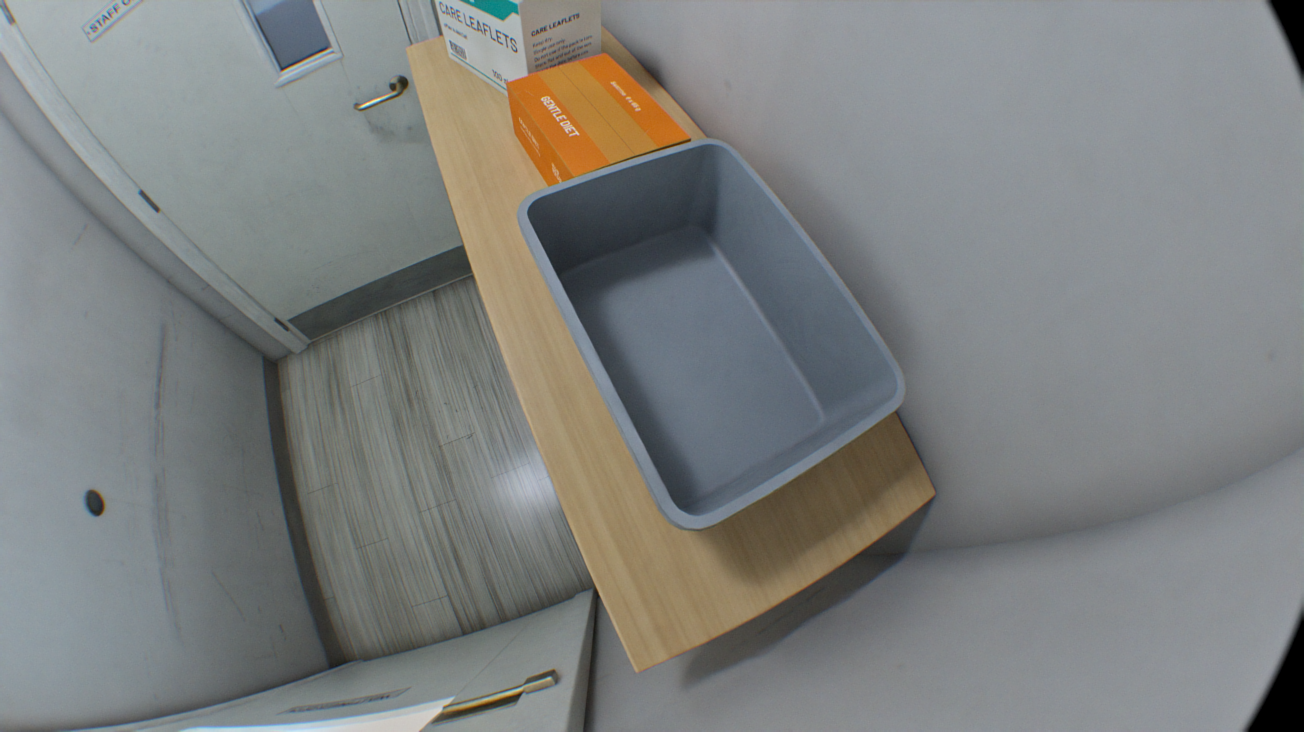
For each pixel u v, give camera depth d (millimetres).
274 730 466
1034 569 187
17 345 460
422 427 1710
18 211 468
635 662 290
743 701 273
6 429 384
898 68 227
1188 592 52
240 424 1401
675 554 323
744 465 348
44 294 571
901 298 317
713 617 302
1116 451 148
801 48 301
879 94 254
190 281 1230
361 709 540
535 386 380
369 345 1856
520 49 439
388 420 1721
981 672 141
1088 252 148
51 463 502
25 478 407
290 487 1579
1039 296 191
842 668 245
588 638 686
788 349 381
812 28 278
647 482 252
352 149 1184
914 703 156
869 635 270
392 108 1133
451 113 528
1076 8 92
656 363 384
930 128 227
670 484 344
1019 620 155
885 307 339
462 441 1688
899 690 177
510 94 441
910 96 230
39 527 404
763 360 384
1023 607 163
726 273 419
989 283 228
